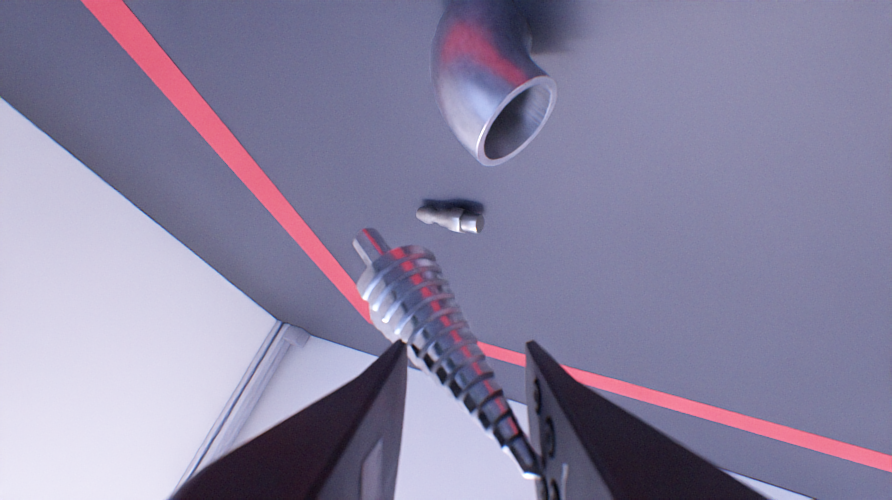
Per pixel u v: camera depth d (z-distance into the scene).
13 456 0.520
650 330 0.348
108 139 0.444
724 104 0.179
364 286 0.136
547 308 0.384
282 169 0.360
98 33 0.303
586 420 0.083
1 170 0.469
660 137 0.203
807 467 0.455
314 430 0.080
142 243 0.606
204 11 0.247
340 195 0.359
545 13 0.177
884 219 0.194
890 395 0.299
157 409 0.664
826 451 0.406
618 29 0.171
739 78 0.169
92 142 0.466
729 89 0.174
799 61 0.157
